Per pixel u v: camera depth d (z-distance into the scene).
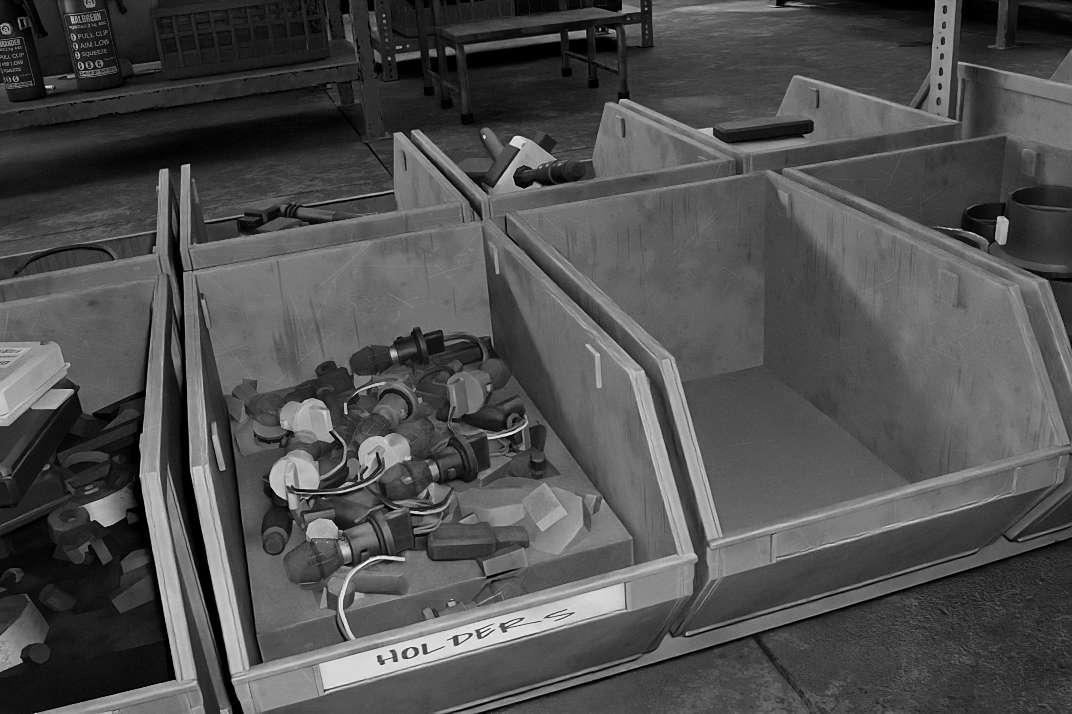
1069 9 3.667
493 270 0.833
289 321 0.838
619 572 0.555
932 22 3.581
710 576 0.586
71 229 2.040
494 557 0.601
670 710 0.752
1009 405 0.669
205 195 2.189
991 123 1.306
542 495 0.644
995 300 0.663
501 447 0.731
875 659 0.781
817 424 0.892
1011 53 2.960
